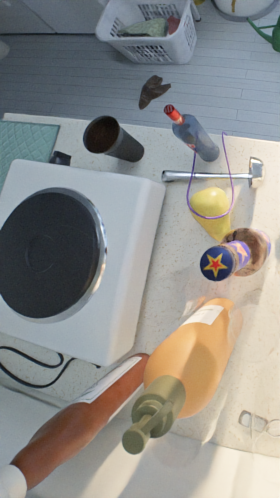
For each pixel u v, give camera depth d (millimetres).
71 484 226
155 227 360
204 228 348
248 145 408
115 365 346
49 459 177
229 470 283
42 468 171
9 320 292
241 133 1380
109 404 243
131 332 325
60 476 231
